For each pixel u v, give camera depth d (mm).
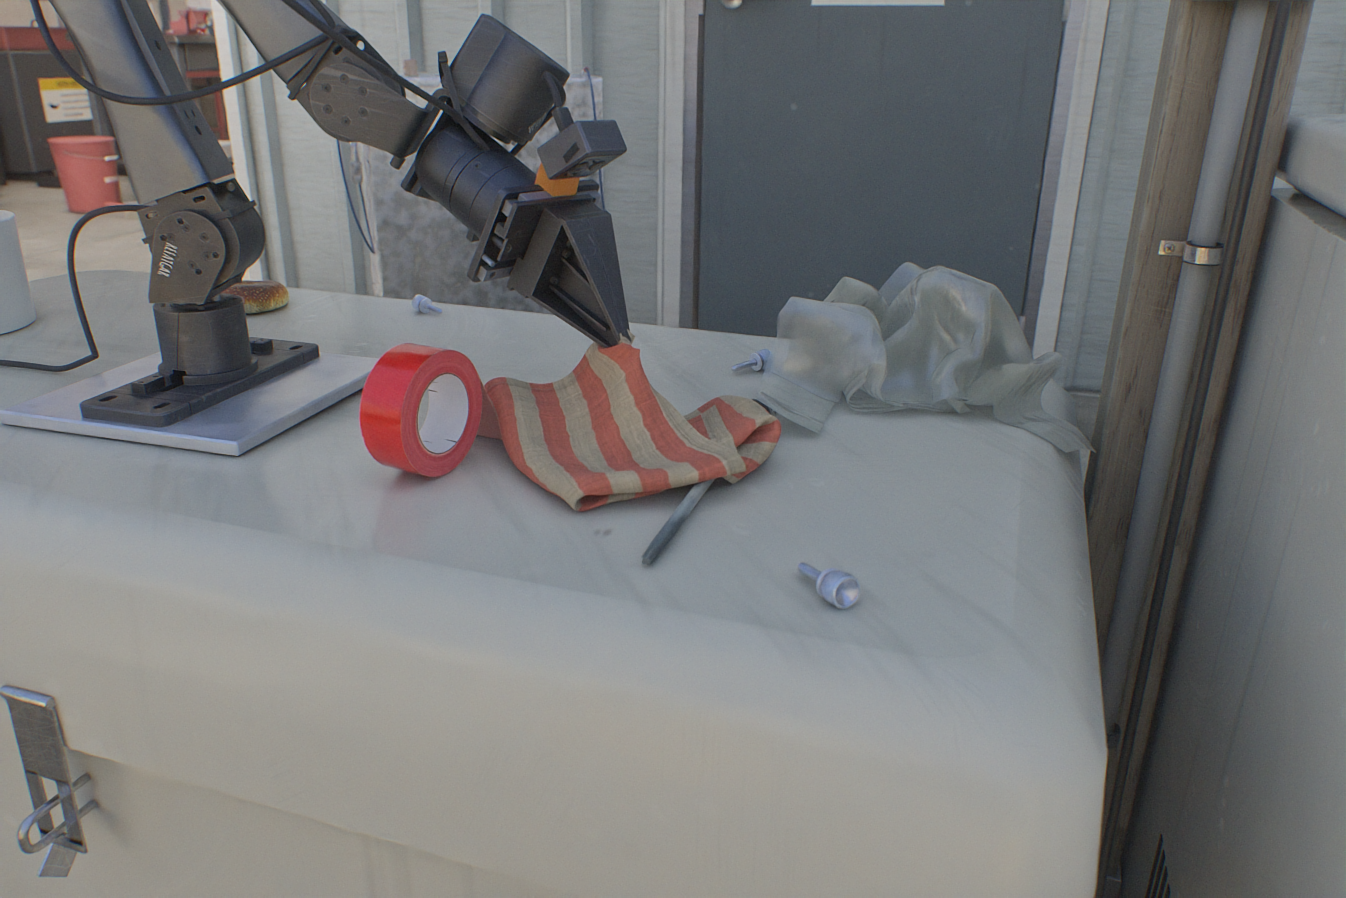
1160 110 793
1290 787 570
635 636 496
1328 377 604
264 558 563
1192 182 796
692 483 628
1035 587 543
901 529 603
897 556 570
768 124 2460
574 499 607
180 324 751
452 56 2693
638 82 2553
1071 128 2239
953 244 2414
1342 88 2078
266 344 848
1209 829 729
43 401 756
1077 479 749
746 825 476
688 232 2617
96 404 722
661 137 2565
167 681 580
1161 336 842
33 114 6408
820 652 479
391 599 535
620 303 705
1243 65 735
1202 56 765
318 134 2910
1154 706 959
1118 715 971
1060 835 435
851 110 2386
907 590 533
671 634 494
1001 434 763
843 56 2350
